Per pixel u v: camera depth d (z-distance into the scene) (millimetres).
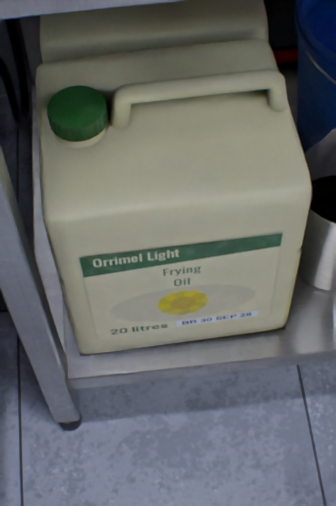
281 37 1466
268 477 1204
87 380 1093
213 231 879
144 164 862
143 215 841
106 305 980
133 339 1070
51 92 926
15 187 1519
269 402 1270
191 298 993
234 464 1217
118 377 1095
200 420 1258
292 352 1098
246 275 963
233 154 866
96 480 1209
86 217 835
